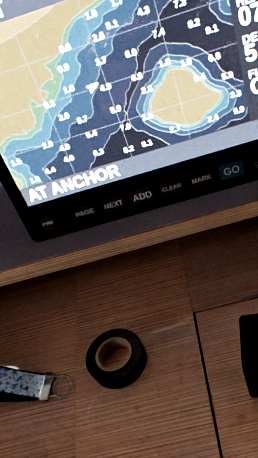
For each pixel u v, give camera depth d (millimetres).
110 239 513
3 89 403
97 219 484
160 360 483
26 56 388
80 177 454
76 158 443
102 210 477
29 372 502
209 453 414
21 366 523
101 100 413
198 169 457
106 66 397
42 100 410
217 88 413
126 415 456
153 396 461
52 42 384
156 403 455
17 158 439
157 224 505
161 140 438
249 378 391
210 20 381
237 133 438
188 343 487
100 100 413
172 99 416
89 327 532
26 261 523
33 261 524
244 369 383
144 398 462
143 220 501
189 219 500
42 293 582
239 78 409
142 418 450
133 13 375
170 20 379
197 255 556
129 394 469
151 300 533
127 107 418
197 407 442
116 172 454
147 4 372
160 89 411
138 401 461
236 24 384
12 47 384
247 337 393
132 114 422
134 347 477
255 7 377
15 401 497
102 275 575
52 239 508
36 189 459
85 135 430
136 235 506
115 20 377
